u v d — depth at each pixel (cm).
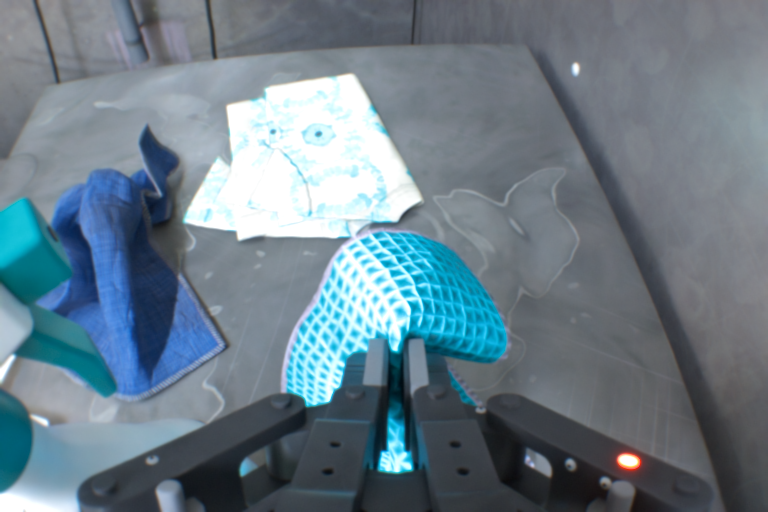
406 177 44.8
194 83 54.3
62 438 13.6
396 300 16.4
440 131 50.0
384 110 51.7
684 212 35.4
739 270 29.6
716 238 31.8
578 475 9.5
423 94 53.6
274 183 43.9
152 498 8.3
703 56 30.6
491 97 53.9
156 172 40.5
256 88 53.6
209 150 47.5
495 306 20.6
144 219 39.0
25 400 31.5
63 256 9.2
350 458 8.9
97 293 34.6
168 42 147.4
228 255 40.2
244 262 39.9
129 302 32.6
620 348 36.4
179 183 44.8
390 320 16.1
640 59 38.7
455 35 103.1
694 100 32.5
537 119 52.0
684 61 32.9
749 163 27.7
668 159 36.8
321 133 48.0
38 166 46.1
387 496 8.6
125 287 32.8
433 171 46.6
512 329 37.2
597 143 48.5
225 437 10.2
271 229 41.3
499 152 48.5
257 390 33.6
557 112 52.9
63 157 46.9
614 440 10.0
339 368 19.2
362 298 17.9
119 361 32.6
